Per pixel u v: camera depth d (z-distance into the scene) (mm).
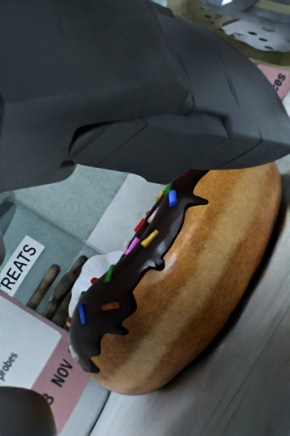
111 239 725
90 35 86
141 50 87
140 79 85
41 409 187
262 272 216
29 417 181
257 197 219
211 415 176
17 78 80
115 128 91
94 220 741
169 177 111
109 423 313
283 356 152
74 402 349
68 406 347
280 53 284
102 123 90
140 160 102
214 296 204
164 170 108
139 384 228
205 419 179
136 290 208
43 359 357
